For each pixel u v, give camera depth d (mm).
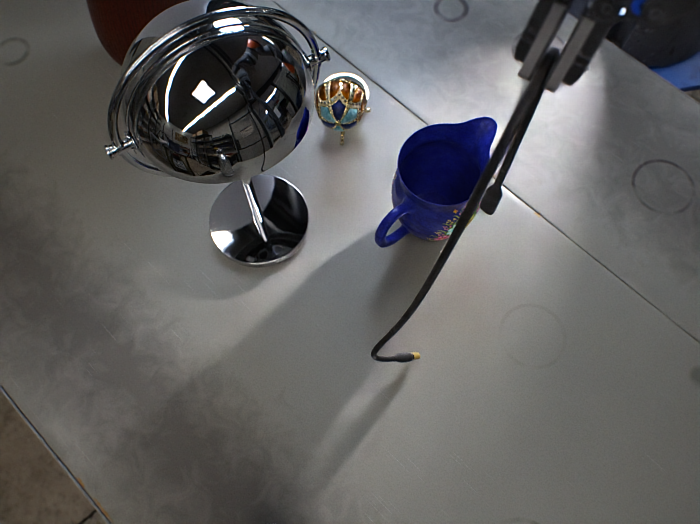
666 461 644
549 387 672
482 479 639
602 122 794
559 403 666
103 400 670
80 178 770
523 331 695
